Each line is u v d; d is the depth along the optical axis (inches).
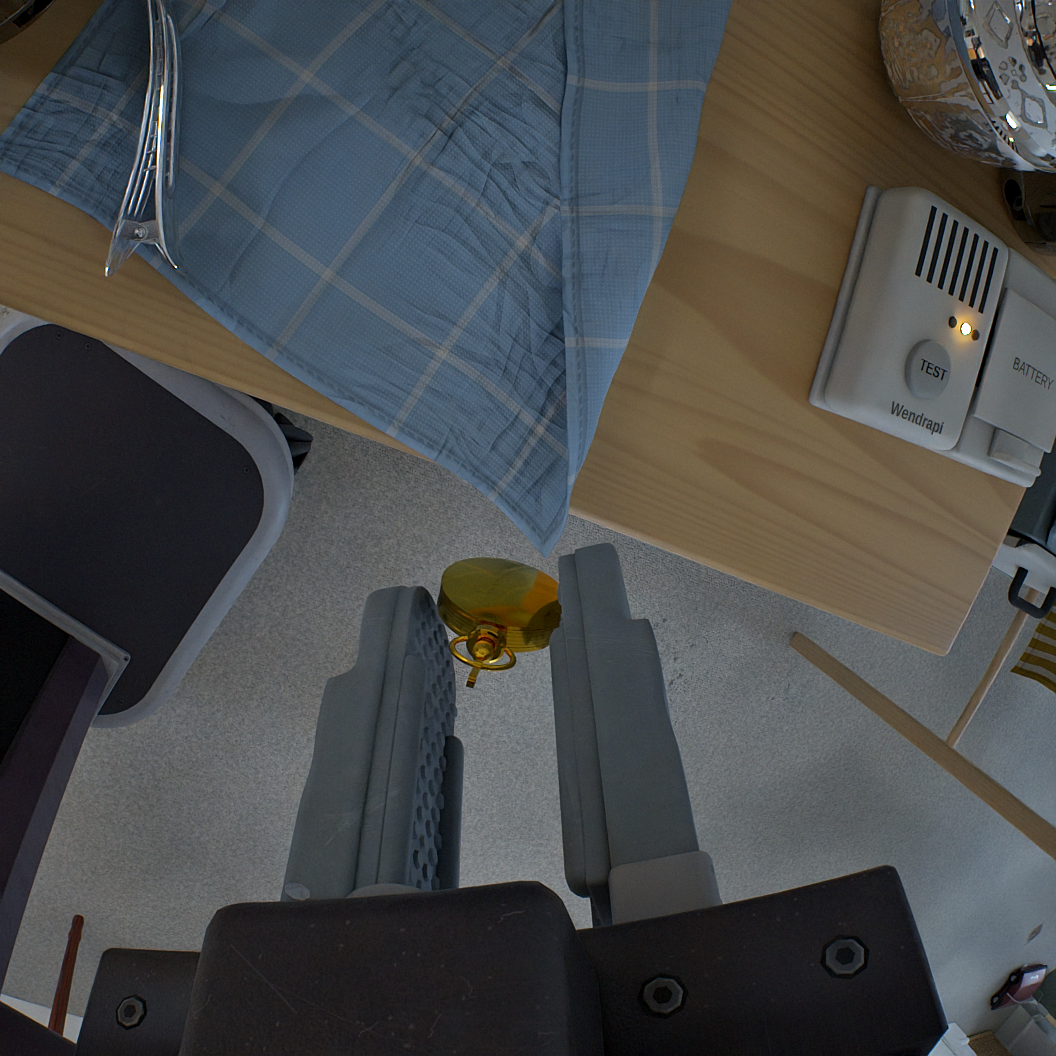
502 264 10.08
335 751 4.46
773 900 2.68
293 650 44.39
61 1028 36.10
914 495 13.42
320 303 9.68
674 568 49.73
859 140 10.97
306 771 47.07
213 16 8.06
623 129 9.77
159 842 45.81
